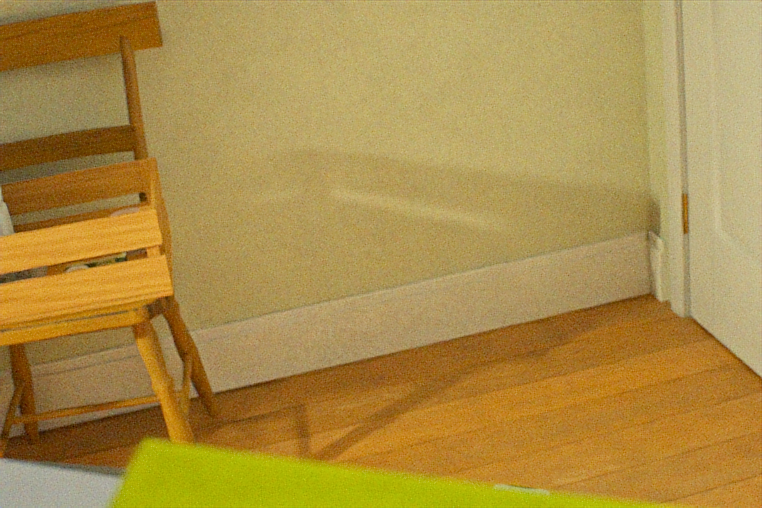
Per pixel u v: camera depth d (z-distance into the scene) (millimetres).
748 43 2065
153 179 1992
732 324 2354
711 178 2313
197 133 2317
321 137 2381
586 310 2648
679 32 2306
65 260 1858
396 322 2554
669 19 2309
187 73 2269
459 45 2381
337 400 2421
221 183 2366
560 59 2444
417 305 2552
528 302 2616
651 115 2521
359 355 2562
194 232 2389
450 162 2469
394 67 2365
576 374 2396
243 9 2250
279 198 2407
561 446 2165
